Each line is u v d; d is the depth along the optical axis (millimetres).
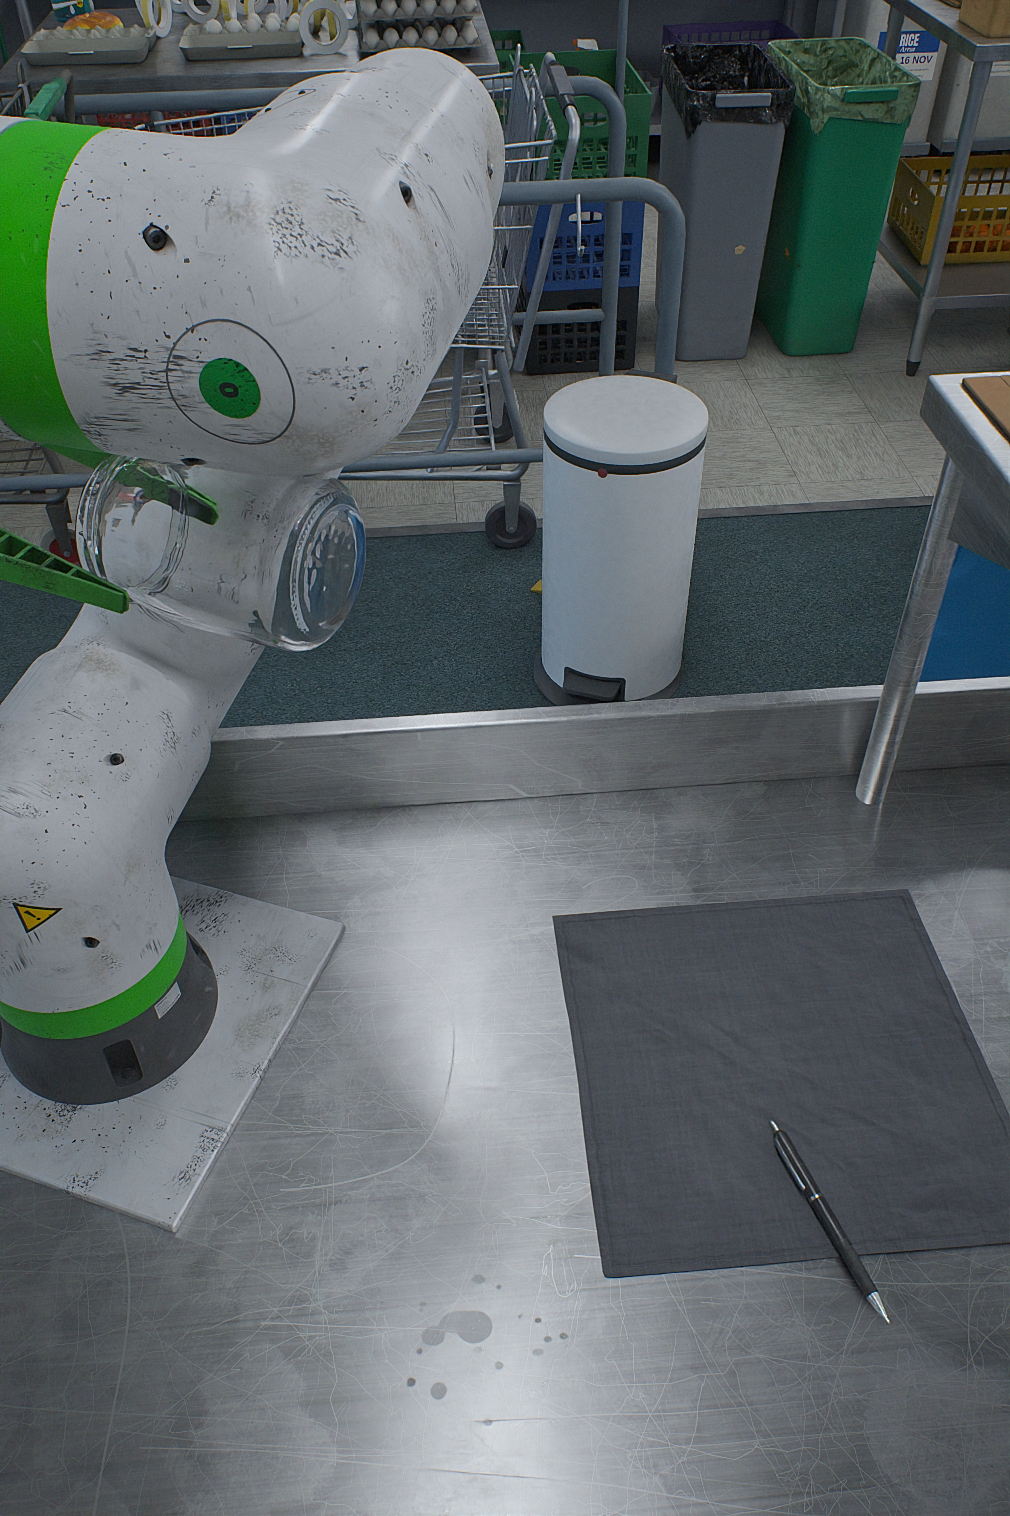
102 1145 794
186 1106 815
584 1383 690
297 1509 645
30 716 730
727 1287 729
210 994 863
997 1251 743
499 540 2899
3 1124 807
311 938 919
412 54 576
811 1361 697
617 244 3070
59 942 715
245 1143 804
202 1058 842
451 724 978
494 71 2887
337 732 973
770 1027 864
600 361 3295
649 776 1035
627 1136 803
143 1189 771
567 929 933
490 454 2640
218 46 2990
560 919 940
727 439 3310
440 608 2748
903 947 914
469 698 2511
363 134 465
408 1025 871
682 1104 820
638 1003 881
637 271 3424
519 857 990
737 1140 799
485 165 568
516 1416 678
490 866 983
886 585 2789
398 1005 884
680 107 3250
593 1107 819
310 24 3102
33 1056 801
